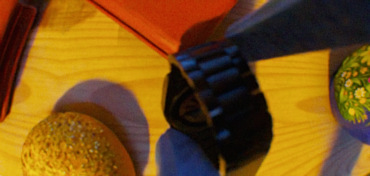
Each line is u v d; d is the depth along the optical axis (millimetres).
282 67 119
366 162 127
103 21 105
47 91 95
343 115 99
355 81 85
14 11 79
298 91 119
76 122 76
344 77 99
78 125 75
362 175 124
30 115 91
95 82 100
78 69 100
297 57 122
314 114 119
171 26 78
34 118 91
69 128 72
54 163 60
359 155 125
